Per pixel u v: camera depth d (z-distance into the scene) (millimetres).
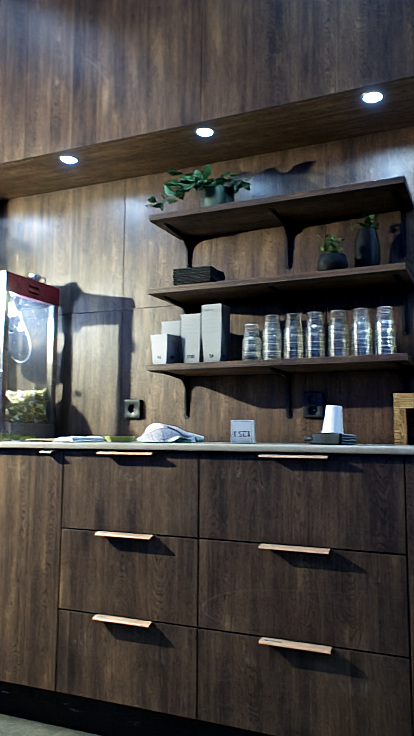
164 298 2684
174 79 2587
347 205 2481
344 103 2377
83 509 2129
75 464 2158
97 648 2058
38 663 2143
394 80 2228
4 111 2941
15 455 2263
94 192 3144
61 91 2817
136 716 2047
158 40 2636
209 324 2561
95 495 2115
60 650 2113
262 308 2732
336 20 2331
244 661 1860
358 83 2276
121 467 2085
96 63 2753
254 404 2706
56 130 2809
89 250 3125
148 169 2965
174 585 1970
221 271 2691
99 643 2057
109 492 2095
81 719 2126
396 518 1727
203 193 2676
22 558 2209
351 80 2287
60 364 3131
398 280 2343
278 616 1831
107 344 3032
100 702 2103
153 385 2911
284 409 2651
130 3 2709
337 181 2651
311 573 1805
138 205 3034
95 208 3133
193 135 2631
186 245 2876
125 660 2014
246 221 2668
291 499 1847
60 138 2796
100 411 3013
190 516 1970
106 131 2700
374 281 2399
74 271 3149
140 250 3007
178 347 2647
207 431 2782
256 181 2799
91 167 2950
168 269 2936
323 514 1806
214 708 1883
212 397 2787
